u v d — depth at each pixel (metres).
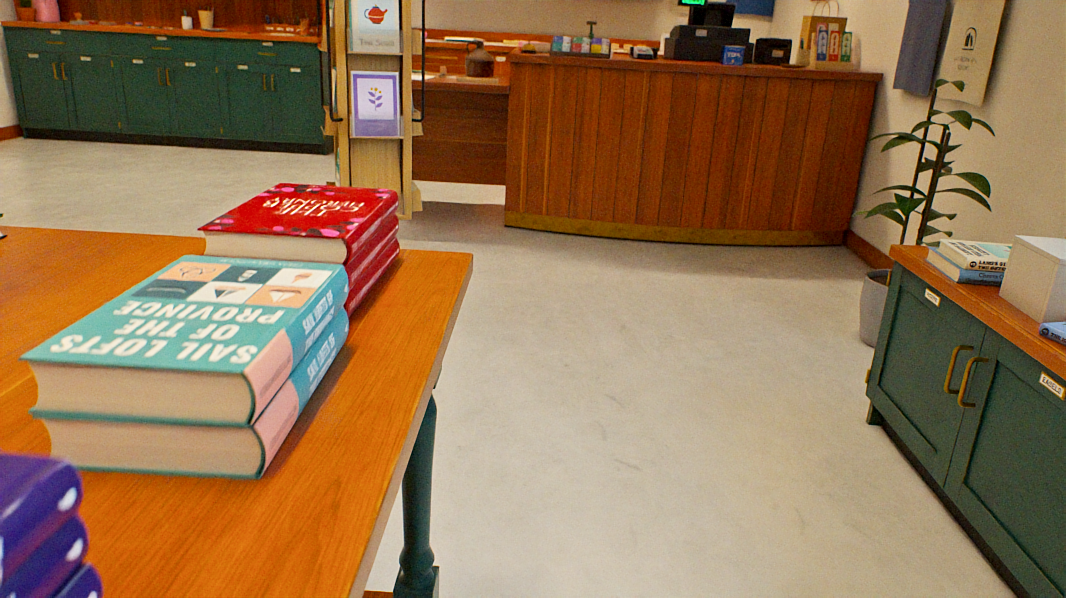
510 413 2.215
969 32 2.969
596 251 3.837
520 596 1.514
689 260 3.769
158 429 0.536
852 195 4.020
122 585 0.440
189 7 5.977
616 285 3.352
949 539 1.757
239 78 5.786
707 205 3.921
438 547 1.641
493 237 3.986
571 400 2.310
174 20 6.014
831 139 3.877
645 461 2.007
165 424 0.531
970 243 1.880
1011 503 1.542
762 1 5.805
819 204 3.989
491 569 1.584
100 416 0.530
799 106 3.787
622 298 3.196
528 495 1.837
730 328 2.935
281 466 0.562
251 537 0.485
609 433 2.135
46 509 0.329
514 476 1.911
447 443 2.042
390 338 0.793
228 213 0.863
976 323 1.691
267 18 5.917
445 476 1.895
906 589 1.590
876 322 2.778
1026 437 1.508
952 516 1.843
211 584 0.444
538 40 5.975
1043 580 1.424
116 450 0.542
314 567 0.462
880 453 2.106
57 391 0.528
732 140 3.813
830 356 2.727
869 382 2.218
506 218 4.183
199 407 0.528
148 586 0.440
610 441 2.094
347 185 2.268
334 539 0.487
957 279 1.781
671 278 3.484
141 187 4.652
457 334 2.746
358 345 0.772
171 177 4.958
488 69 4.282
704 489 1.899
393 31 2.156
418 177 4.462
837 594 1.565
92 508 0.505
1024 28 2.696
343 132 2.214
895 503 1.883
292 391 0.599
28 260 0.968
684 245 4.026
